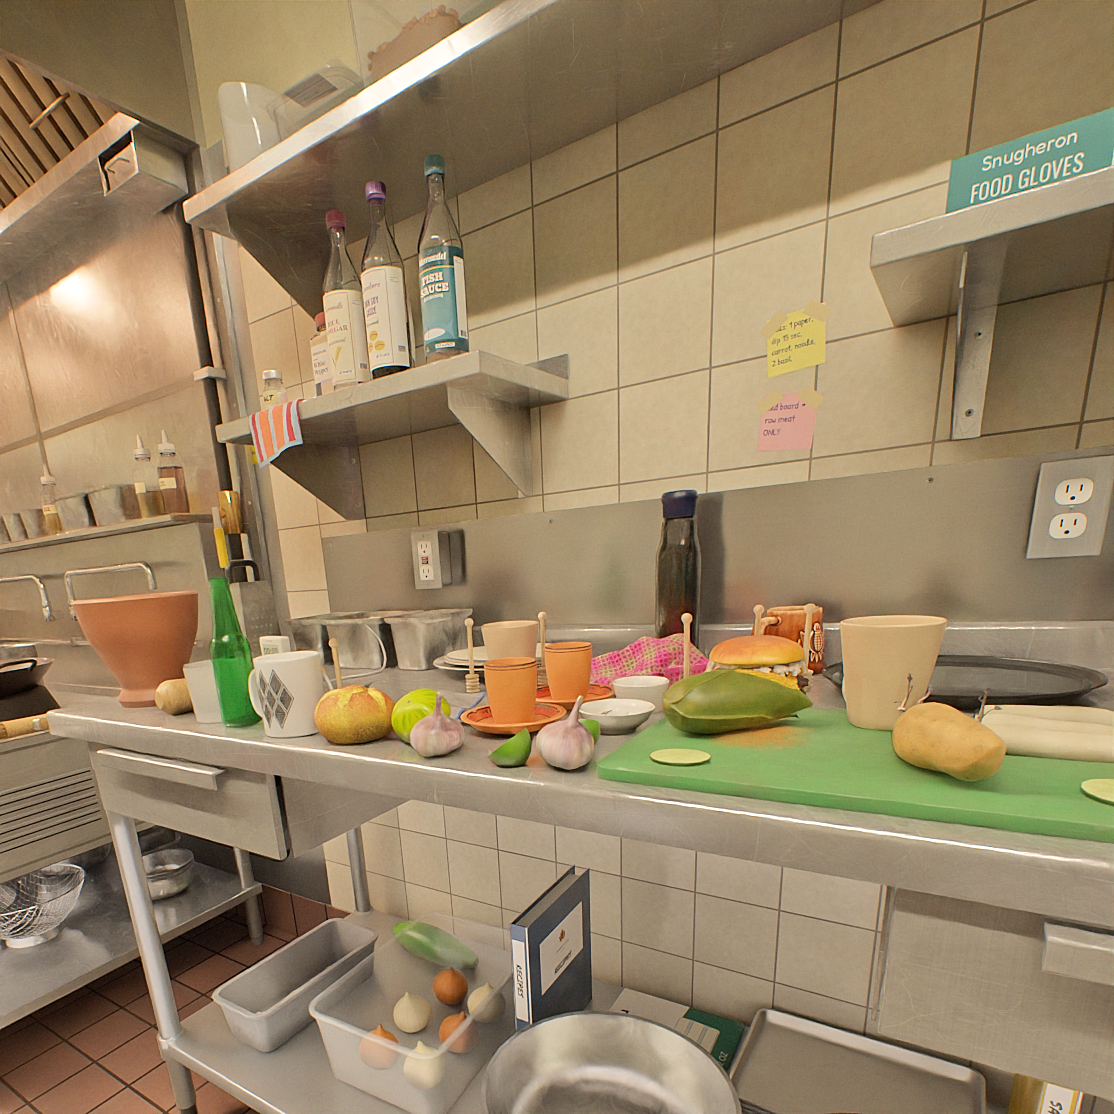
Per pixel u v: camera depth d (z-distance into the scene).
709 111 0.964
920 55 0.829
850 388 0.958
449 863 1.673
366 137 1.018
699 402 1.073
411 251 1.285
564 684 0.869
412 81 0.915
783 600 1.081
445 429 1.348
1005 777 0.505
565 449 1.219
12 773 1.463
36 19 1.215
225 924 2.252
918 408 0.921
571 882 1.266
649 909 1.381
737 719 0.649
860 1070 1.125
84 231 1.780
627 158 1.038
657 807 0.553
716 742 0.648
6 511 2.444
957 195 0.692
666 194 1.022
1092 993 0.428
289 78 1.333
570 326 1.155
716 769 0.572
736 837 0.521
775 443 1.028
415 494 1.431
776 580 1.079
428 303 1.051
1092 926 0.419
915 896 0.471
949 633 0.949
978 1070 1.107
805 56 0.890
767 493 1.052
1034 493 0.877
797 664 0.788
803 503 1.028
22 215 1.704
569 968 1.273
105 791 1.145
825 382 0.973
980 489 0.907
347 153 1.054
